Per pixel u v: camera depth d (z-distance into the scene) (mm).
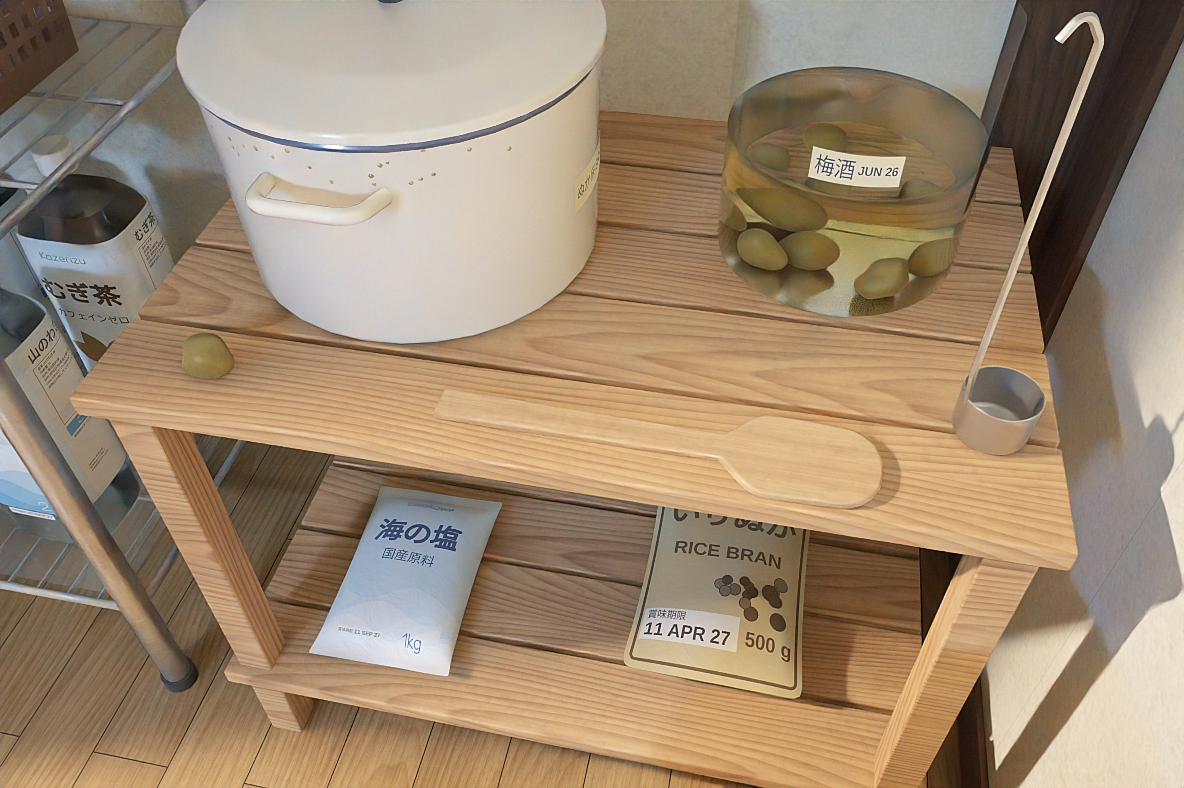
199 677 972
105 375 614
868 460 550
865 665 840
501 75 537
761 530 884
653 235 707
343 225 516
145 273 918
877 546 925
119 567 826
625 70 835
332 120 514
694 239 703
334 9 579
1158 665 552
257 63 543
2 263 924
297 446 587
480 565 916
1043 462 555
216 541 722
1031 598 785
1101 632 637
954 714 665
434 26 564
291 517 1108
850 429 574
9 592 1045
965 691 642
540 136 558
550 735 800
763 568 852
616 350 624
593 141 622
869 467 546
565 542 933
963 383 554
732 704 817
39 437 710
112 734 933
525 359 619
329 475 995
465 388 602
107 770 909
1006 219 714
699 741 795
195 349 592
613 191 746
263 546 1081
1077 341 762
